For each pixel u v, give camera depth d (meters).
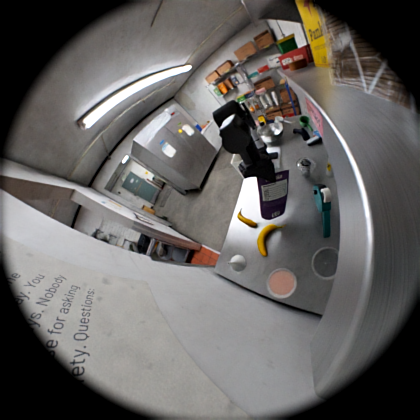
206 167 2.738
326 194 0.263
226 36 0.597
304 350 0.069
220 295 0.320
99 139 0.874
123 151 1.781
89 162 0.939
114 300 0.104
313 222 0.369
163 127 1.751
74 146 0.478
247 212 0.625
